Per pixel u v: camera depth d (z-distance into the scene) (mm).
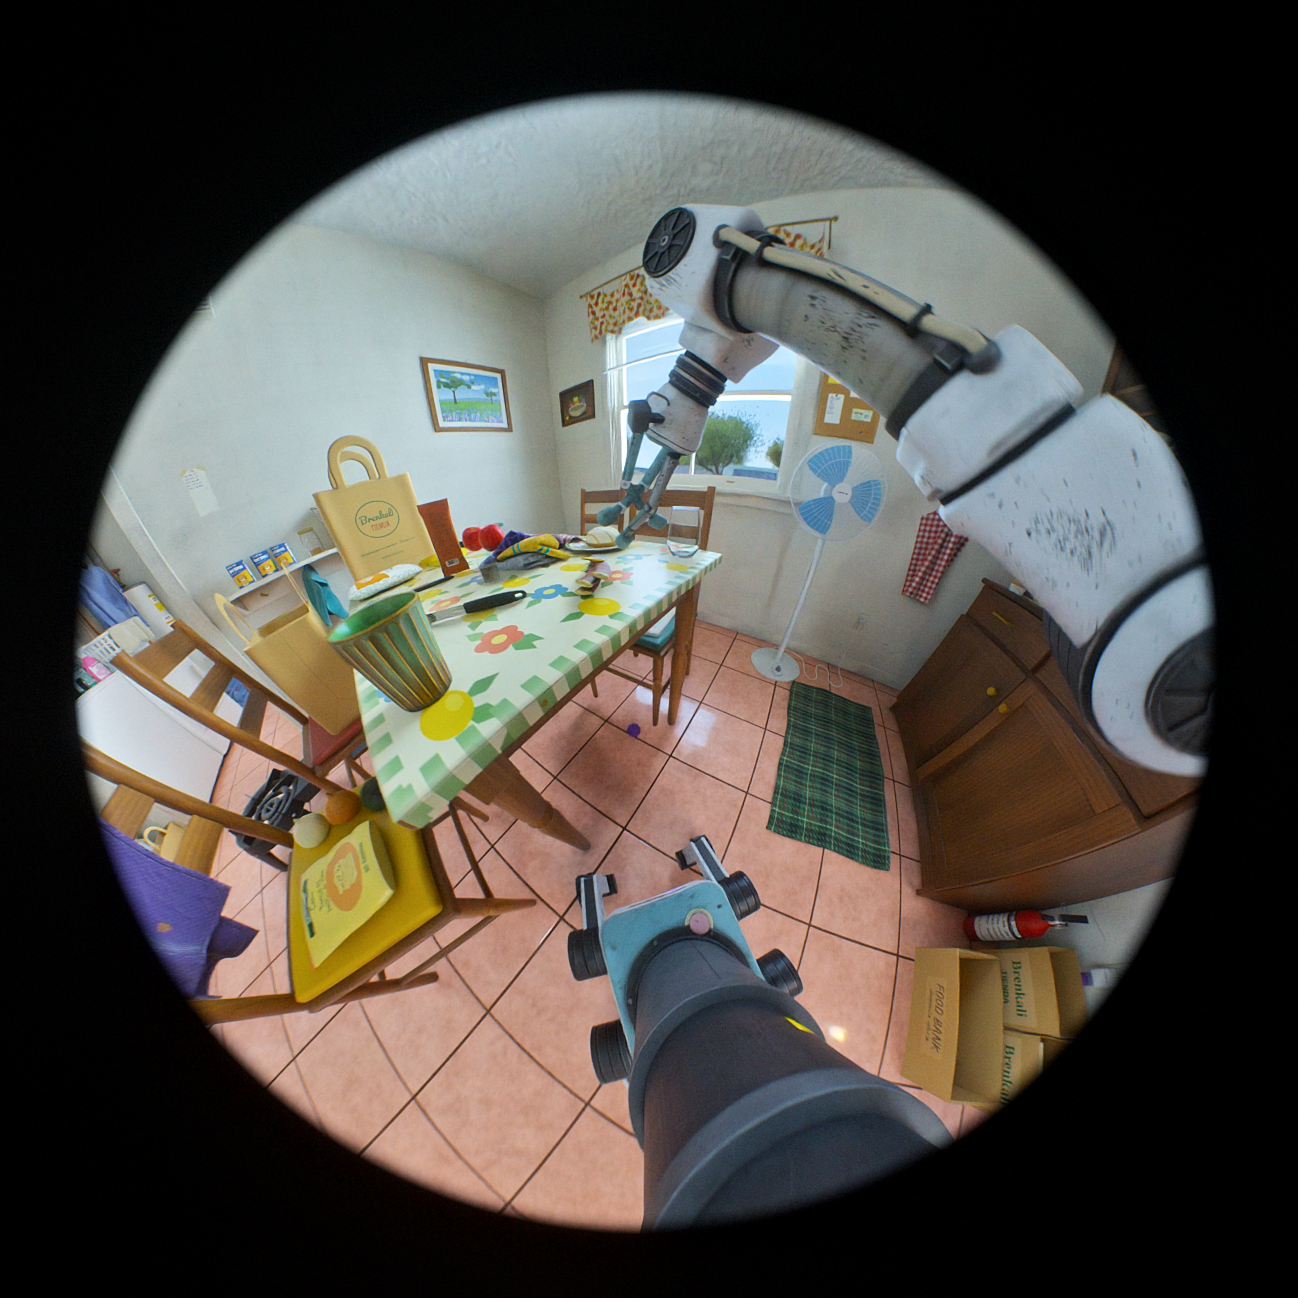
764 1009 81
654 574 451
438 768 142
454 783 147
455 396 807
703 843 479
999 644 443
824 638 1335
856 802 704
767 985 104
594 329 762
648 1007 119
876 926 384
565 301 749
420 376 619
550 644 267
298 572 564
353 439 326
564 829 433
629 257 494
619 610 331
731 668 1356
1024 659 333
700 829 705
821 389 637
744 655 1450
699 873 597
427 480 935
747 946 237
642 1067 62
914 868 475
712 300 71
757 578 1383
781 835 661
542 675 226
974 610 568
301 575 579
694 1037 69
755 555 1309
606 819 734
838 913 444
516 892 528
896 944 326
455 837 626
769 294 53
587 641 271
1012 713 344
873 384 57
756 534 1234
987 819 315
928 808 538
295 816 409
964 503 50
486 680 219
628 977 208
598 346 910
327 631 432
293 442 353
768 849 633
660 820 734
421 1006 227
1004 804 284
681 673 827
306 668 336
